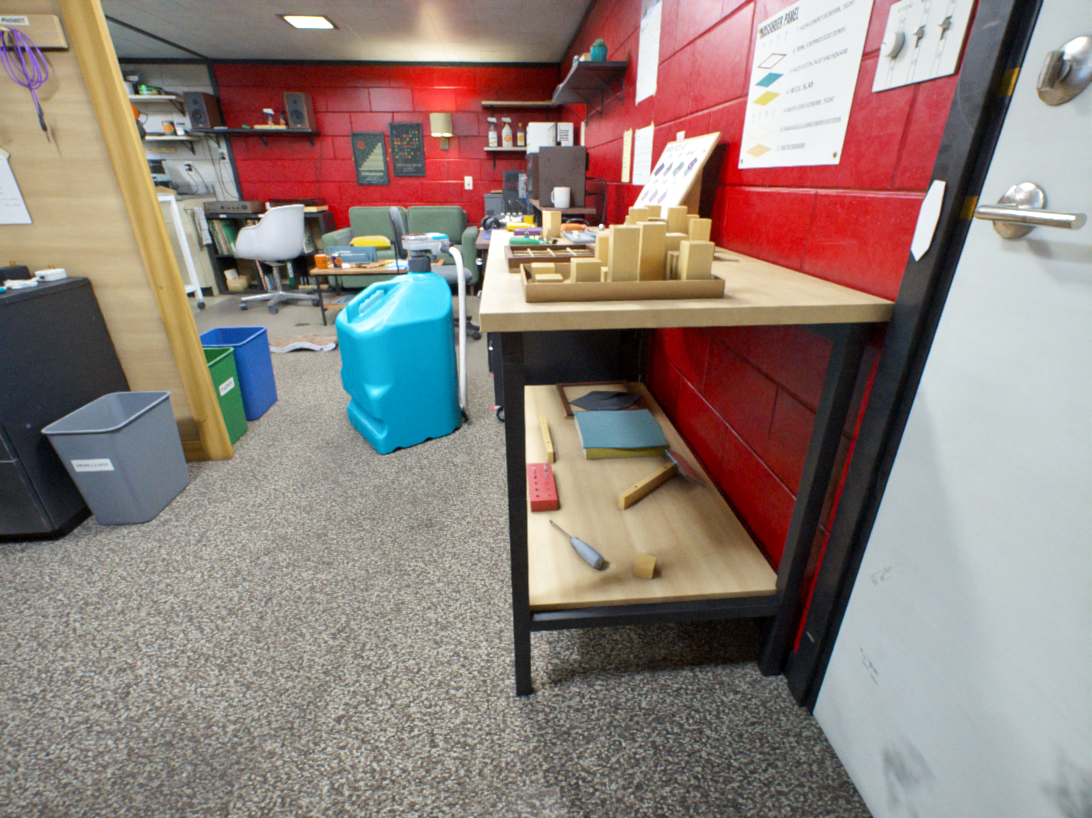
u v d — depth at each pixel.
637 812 0.906
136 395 1.776
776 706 1.087
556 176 2.608
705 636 1.253
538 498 1.319
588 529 1.258
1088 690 0.544
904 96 0.761
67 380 1.630
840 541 0.924
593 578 1.104
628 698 1.105
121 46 4.141
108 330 1.813
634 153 2.296
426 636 1.257
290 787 0.946
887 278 0.808
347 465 2.010
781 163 1.096
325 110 4.810
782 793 0.933
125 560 1.514
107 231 1.682
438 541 1.586
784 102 1.076
